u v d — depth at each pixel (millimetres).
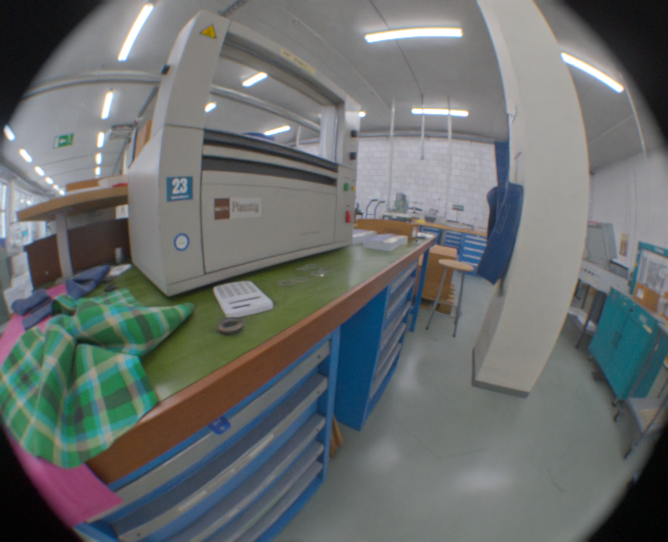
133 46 953
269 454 355
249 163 372
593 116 1187
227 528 243
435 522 440
